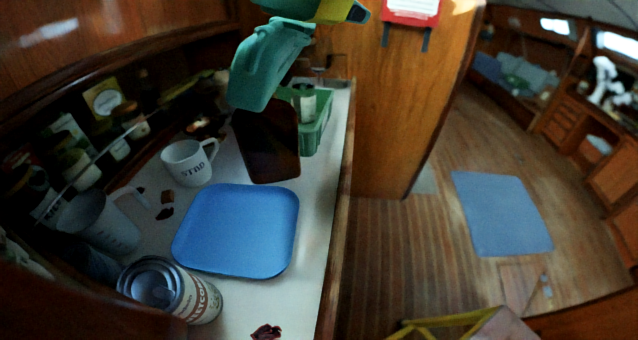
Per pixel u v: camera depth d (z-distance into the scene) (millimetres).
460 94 3143
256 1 162
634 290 176
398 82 852
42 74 175
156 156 465
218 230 322
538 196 1449
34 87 157
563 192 1469
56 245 208
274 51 161
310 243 314
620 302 197
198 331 195
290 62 260
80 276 97
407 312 870
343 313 882
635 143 889
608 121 1184
